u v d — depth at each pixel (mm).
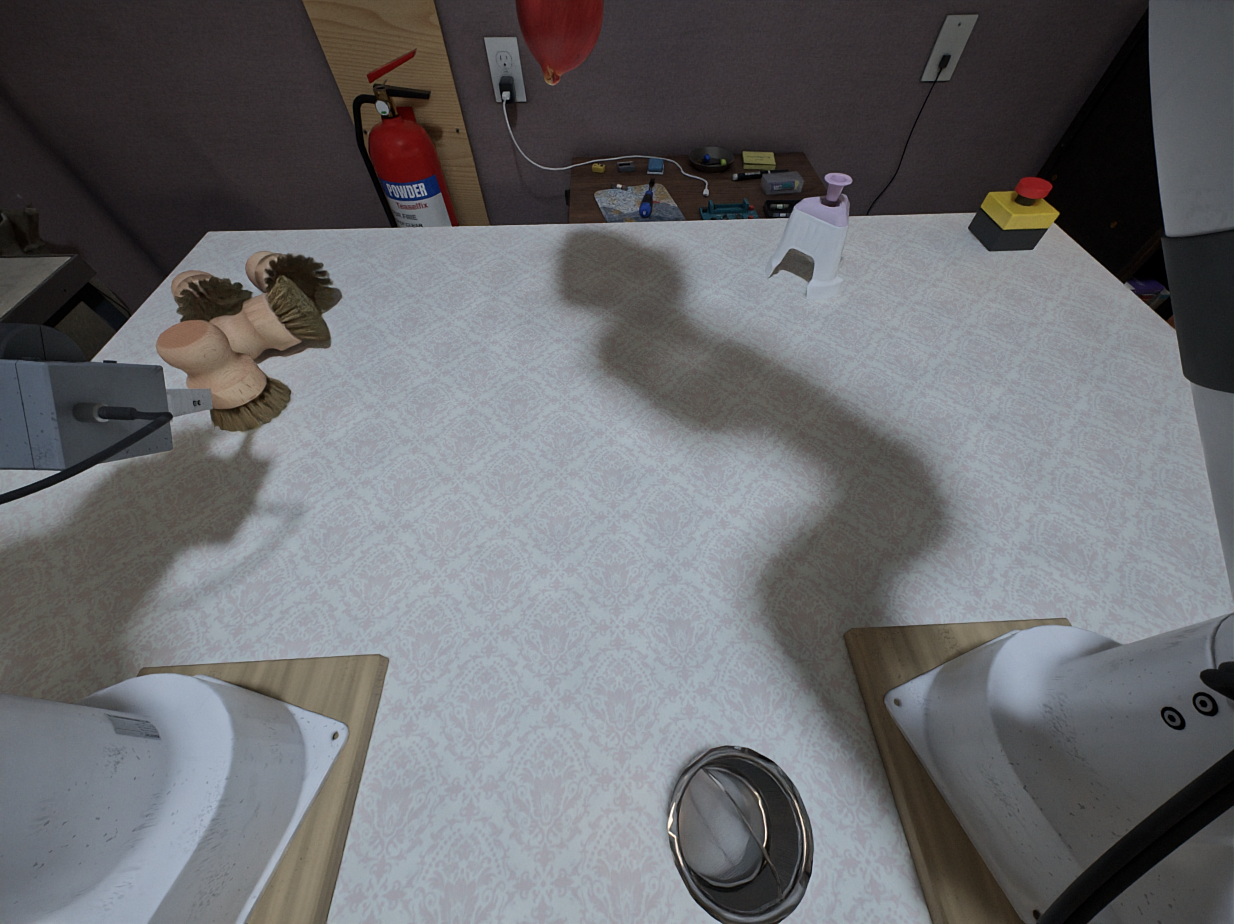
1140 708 202
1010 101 1157
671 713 339
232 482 455
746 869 290
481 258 682
